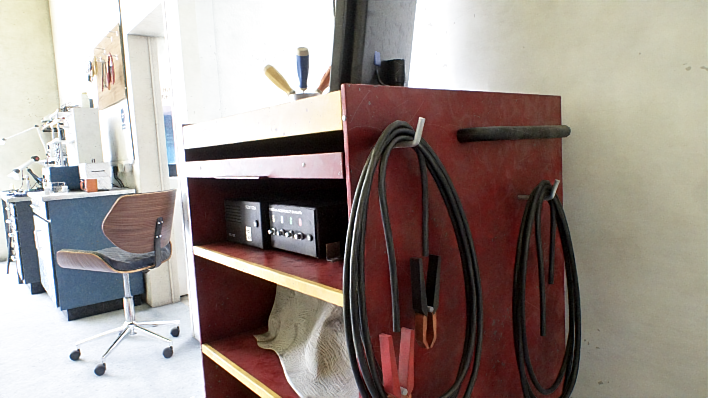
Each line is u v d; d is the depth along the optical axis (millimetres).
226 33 2858
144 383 2385
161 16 3100
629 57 885
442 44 1223
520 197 838
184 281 3883
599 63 928
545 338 917
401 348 607
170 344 2683
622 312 941
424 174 649
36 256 4251
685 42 815
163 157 3654
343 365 919
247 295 1184
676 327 869
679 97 830
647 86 867
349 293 579
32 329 3298
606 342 972
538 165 880
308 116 672
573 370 849
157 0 2868
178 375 2453
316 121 658
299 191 1241
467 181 756
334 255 879
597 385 995
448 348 742
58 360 2734
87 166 3524
